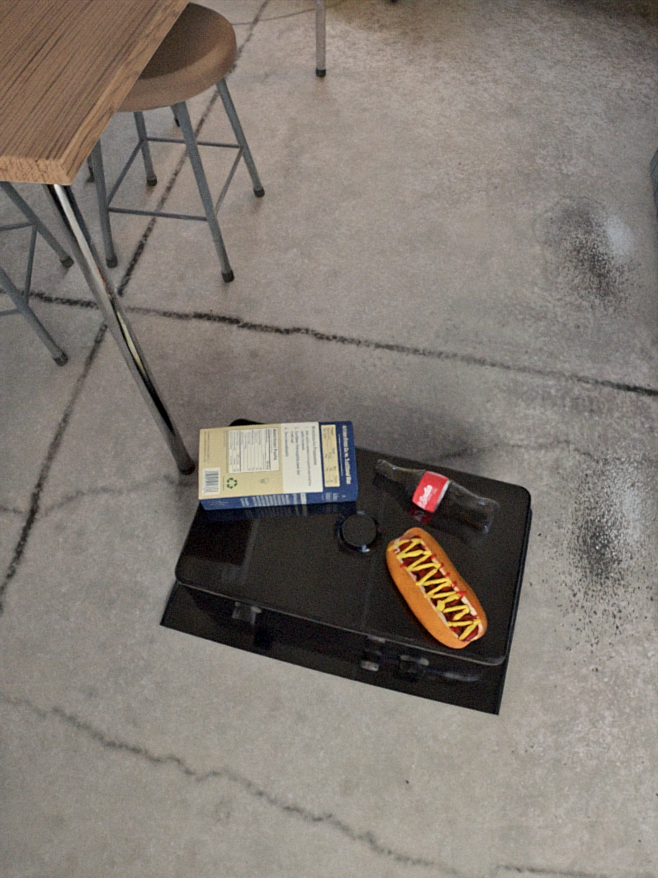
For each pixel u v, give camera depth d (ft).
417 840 2.731
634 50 5.674
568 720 2.987
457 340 3.975
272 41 5.472
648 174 4.793
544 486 3.548
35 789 2.760
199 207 4.445
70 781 2.787
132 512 3.411
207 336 3.938
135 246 4.268
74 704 2.951
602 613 3.223
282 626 3.026
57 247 3.982
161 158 4.689
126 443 3.595
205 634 3.124
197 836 2.709
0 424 3.628
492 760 2.899
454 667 2.872
